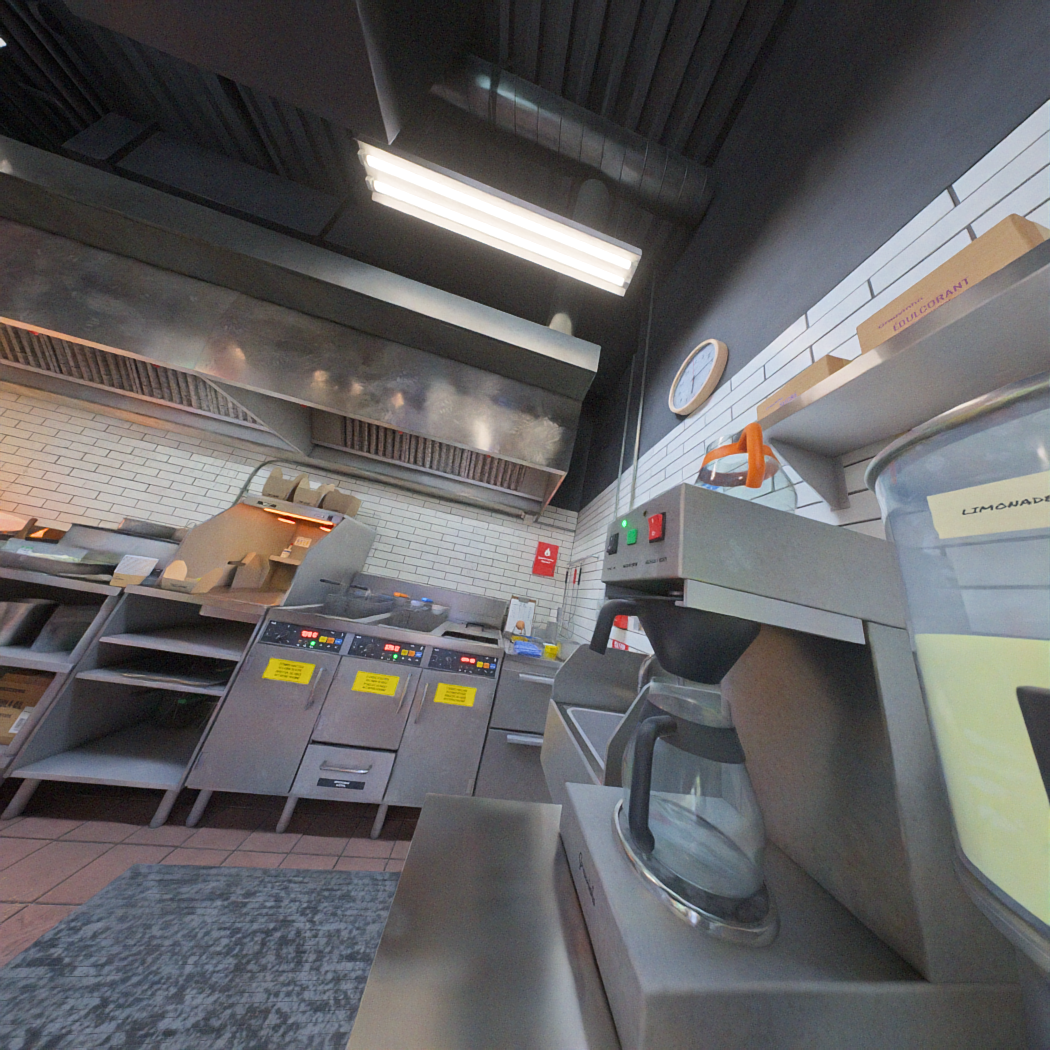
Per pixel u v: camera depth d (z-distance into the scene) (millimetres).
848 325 624
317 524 2134
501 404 1544
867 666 296
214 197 1661
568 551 2536
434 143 1698
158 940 781
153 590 1226
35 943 733
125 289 1288
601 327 2047
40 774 1026
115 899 846
